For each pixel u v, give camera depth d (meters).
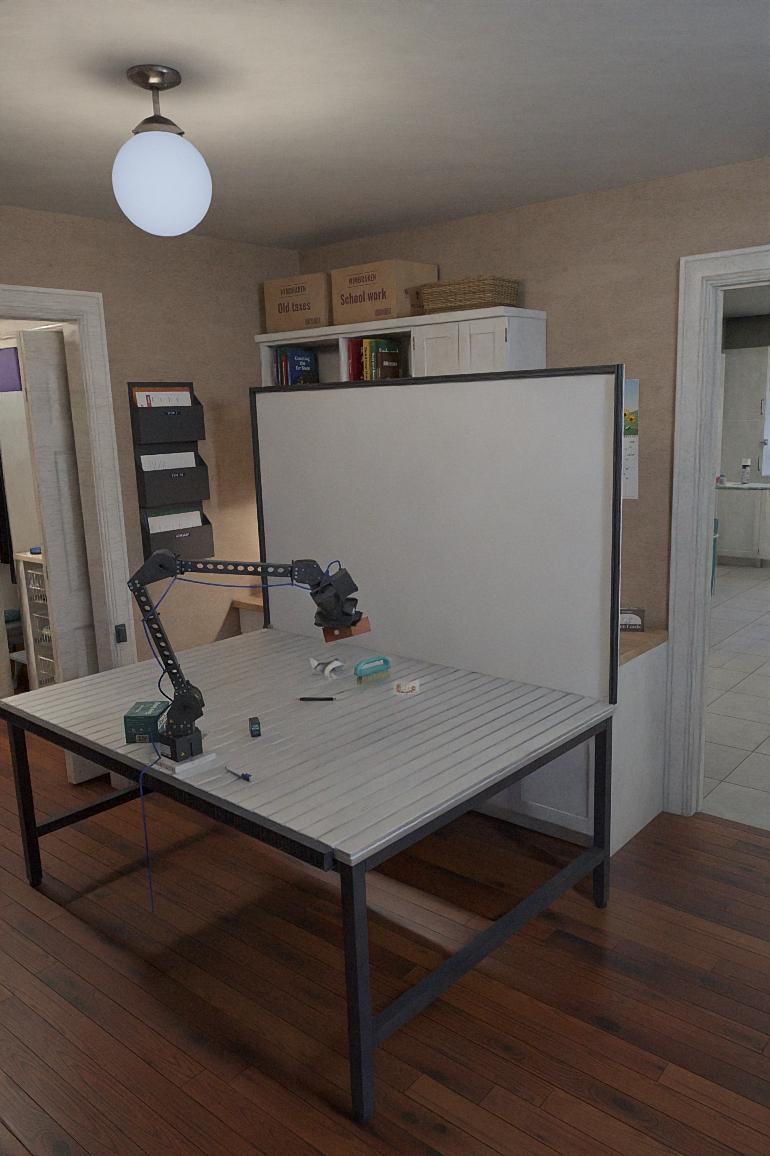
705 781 3.812
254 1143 2.003
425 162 2.837
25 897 3.066
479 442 2.946
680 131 2.597
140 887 3.107
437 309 3.523
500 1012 2.407
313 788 2.217
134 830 3.535
